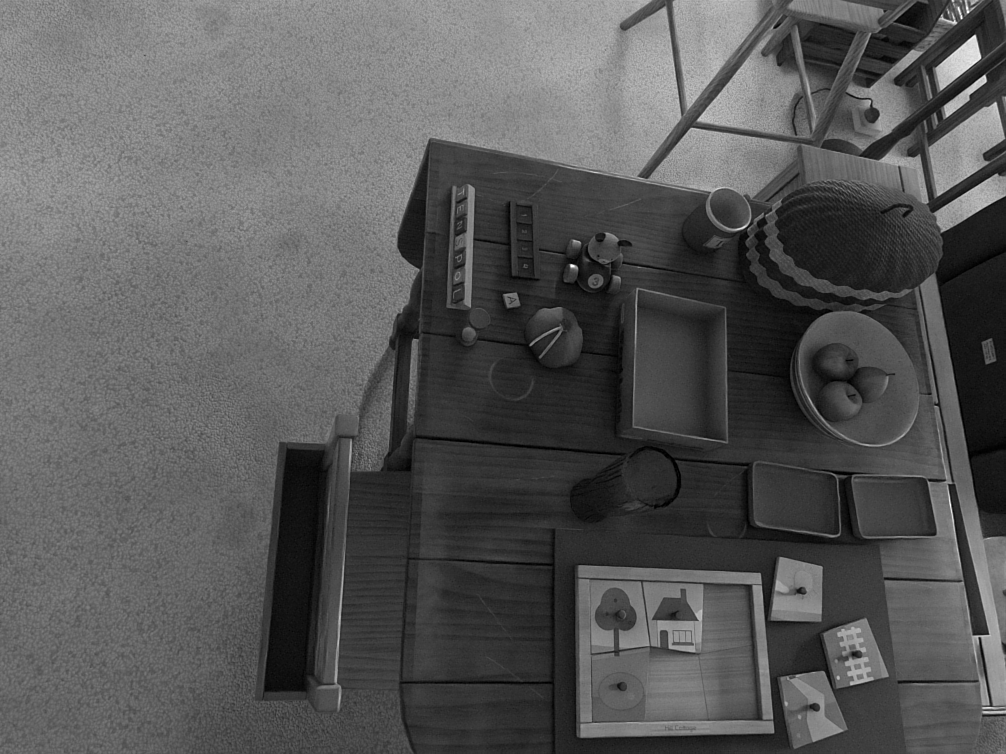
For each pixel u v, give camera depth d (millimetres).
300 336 1856
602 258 1200
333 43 2138
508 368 1171
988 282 2252
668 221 1347
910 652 1223
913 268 1254
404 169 2081
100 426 1666
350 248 1964
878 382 1262
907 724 1183
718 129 2179
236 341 1807
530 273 1228
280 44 2088
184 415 1723
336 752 1604
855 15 1933
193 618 1604
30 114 1831
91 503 1615
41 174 1795
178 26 2016
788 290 1310
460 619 1038
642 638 1084
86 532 1596
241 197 1921
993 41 2389
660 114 2407
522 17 2365
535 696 1036
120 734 1505
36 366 1666
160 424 1702
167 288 1799
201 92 1977
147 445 1681
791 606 1172
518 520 1103
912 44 2532
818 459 1284
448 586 1047
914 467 1337
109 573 1585
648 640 1086
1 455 1594
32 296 1707
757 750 1096
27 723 1468
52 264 1741
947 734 1198
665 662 1092
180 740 1531
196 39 2019
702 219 1283
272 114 2017
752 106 2534
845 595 1214
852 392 1271
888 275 1250
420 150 2114
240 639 1617
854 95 2694
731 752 1084
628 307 1227
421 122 2142
